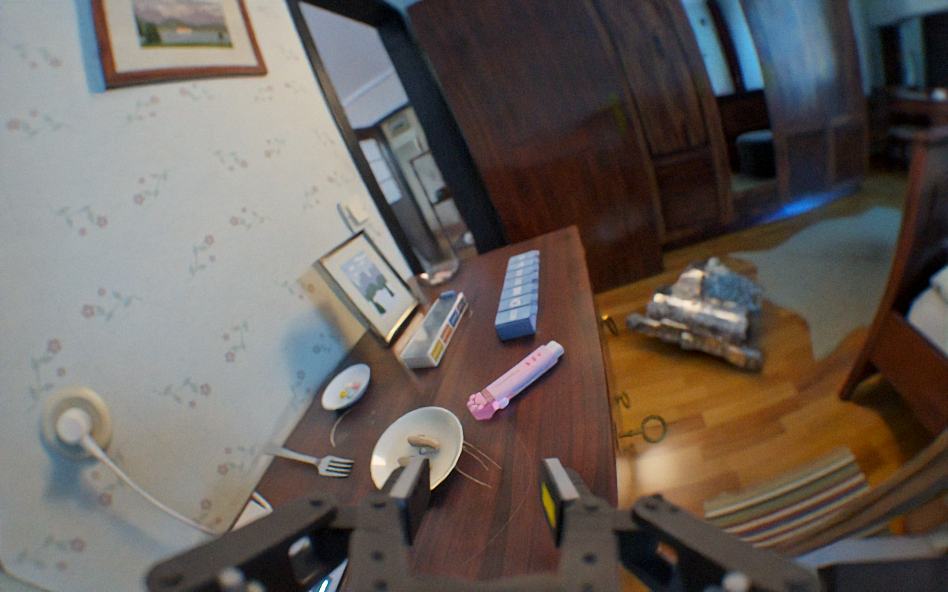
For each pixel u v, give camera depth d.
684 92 1.228
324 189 0.549
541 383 0.264
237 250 0.343
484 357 0.335
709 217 1.549
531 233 1.602
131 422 0.135
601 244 1.588
